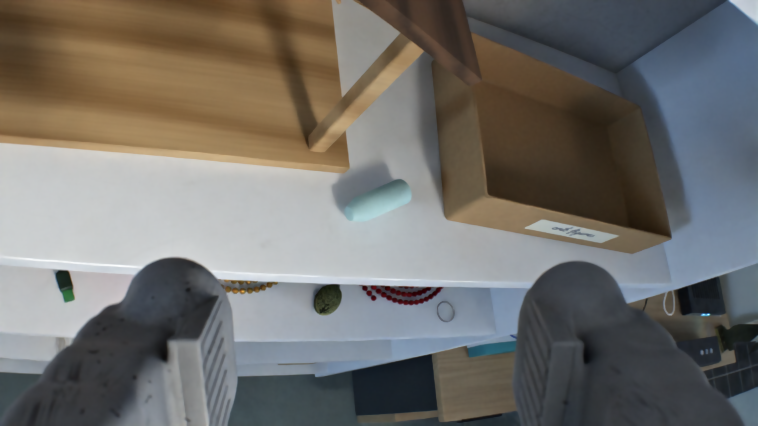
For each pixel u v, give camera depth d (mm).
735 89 501
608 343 128
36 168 285
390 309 721
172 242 313
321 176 379
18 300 502
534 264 453
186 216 322
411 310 737
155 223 311
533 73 490
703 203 529
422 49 250
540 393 128
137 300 138
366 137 411
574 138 540
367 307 705
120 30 328
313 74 394
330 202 376
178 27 351
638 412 97
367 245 379
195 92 341
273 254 342
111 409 96
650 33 566
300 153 365
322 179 379
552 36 567
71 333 520
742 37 493
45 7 306
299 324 652
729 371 2310
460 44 272
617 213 536
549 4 516
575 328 137
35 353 734
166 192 321
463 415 988
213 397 131
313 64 397
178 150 323
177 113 330
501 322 789
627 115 558
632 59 616
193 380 124
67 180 292
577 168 525
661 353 119
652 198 517
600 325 135
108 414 94
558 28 554
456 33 272
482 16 530
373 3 215
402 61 280
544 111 530
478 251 427
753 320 1550
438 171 435
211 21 366
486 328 789
